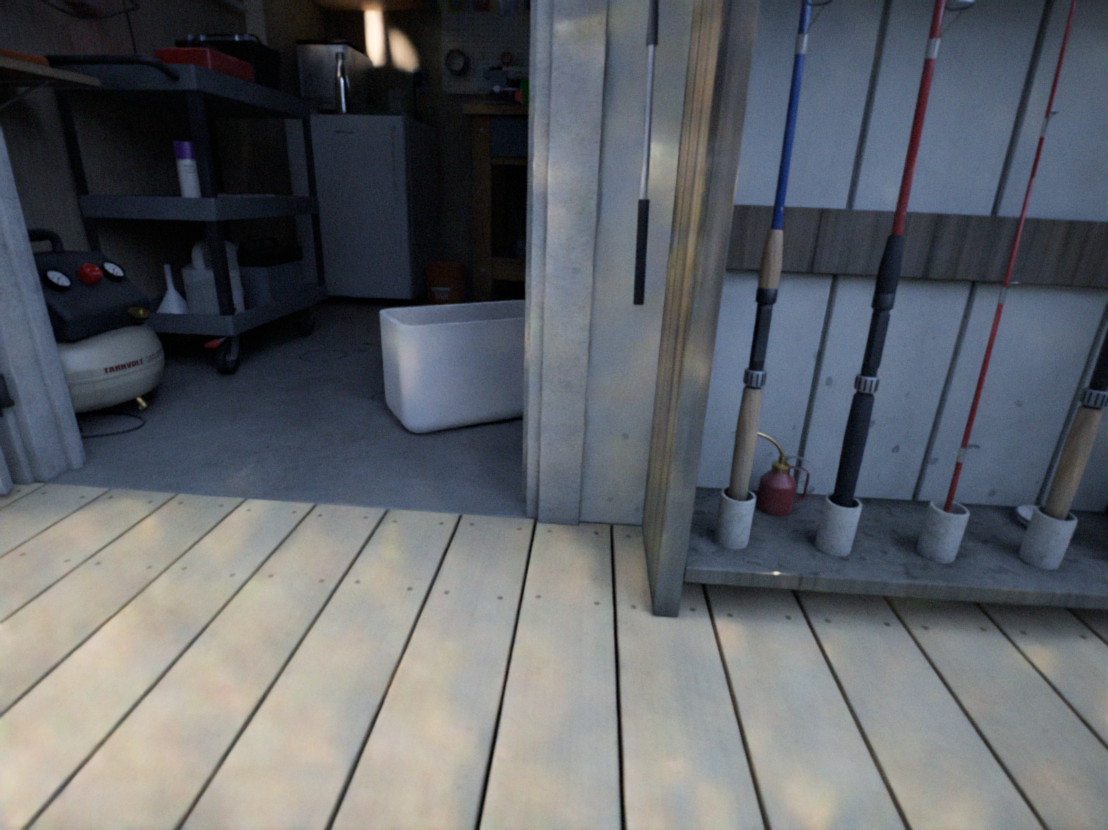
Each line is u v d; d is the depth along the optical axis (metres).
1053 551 0.785
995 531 0.887
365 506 1.069
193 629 0.756
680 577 0.785
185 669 0.693
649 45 0.672
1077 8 0.723
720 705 0.671
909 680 0.713
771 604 0.843
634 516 1.030
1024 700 0.686
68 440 1.135
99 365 1.279
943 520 0.788
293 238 2.826
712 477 0.992
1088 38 0.733
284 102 1.888
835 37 0.757
